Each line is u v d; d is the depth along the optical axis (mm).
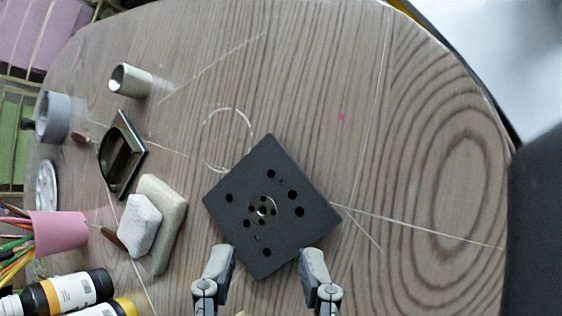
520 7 179
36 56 1237
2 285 206
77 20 1437
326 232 183
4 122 1141
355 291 183
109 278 315
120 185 305
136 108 316
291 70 225
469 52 205
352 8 206
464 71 163
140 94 297
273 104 229
